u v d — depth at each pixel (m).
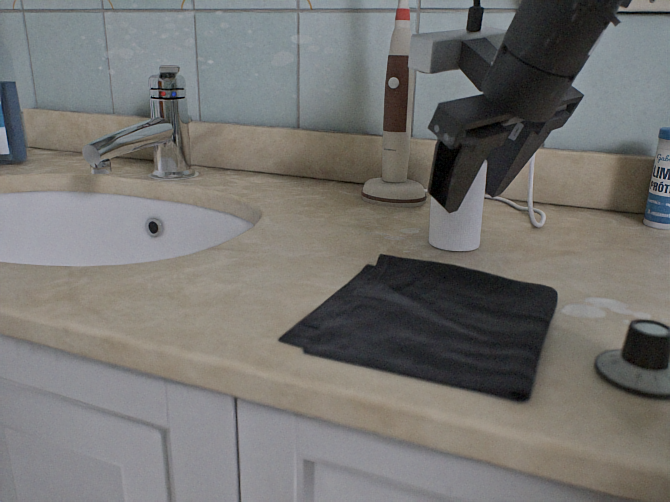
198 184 0.730
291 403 0.321
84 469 0.447
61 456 0.453
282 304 0.405
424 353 0.336
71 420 0.443
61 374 0.423
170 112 0.732
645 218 0.597
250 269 0.465
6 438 0.474
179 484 0.409
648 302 0.419
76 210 0.787
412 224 0.587
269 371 0.324
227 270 0.462
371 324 0.369
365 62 0.718
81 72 0.885
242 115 0.803
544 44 0.390
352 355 0.336
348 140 0.736
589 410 0.294
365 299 0.404
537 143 0.496
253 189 0.711
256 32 0.760
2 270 0.454
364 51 0.715
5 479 0.498
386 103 0.634
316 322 0.373
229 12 0.767
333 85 0.742
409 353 0.336
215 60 0.794
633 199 0.633
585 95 0.638
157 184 0.741
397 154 0.644
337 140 0.741
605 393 0.309
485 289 0.421
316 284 0.439
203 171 0.802
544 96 0.414
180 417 0.389
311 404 0.316
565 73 0.402
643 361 0.312
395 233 0.558
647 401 0.302
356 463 0.345
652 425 0.283
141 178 0.756
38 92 0.928
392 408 0.298
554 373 0.326
